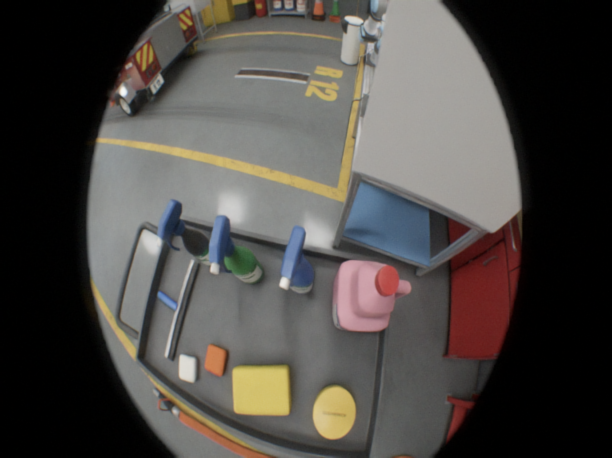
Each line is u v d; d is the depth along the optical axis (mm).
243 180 1754
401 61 372
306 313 533
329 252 553
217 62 2822
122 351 1105
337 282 466
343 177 1737
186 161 1895
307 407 435
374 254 1459
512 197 436
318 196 1666
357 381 456
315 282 566
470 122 381
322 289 558
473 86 306
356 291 367
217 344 497
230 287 563
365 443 383
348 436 397
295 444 384
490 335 676
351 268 445
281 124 2032
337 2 3119
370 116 535
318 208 1622
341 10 3471
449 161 517
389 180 711
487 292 802
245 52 2878
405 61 367
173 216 376
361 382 455
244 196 1686
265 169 1792
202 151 1935
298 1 3304
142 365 410
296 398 445
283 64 2591
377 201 1366
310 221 1578
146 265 1442
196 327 513
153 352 469
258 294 555
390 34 334
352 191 896
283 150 1879
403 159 605
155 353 469
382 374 422
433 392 1024
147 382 1044
